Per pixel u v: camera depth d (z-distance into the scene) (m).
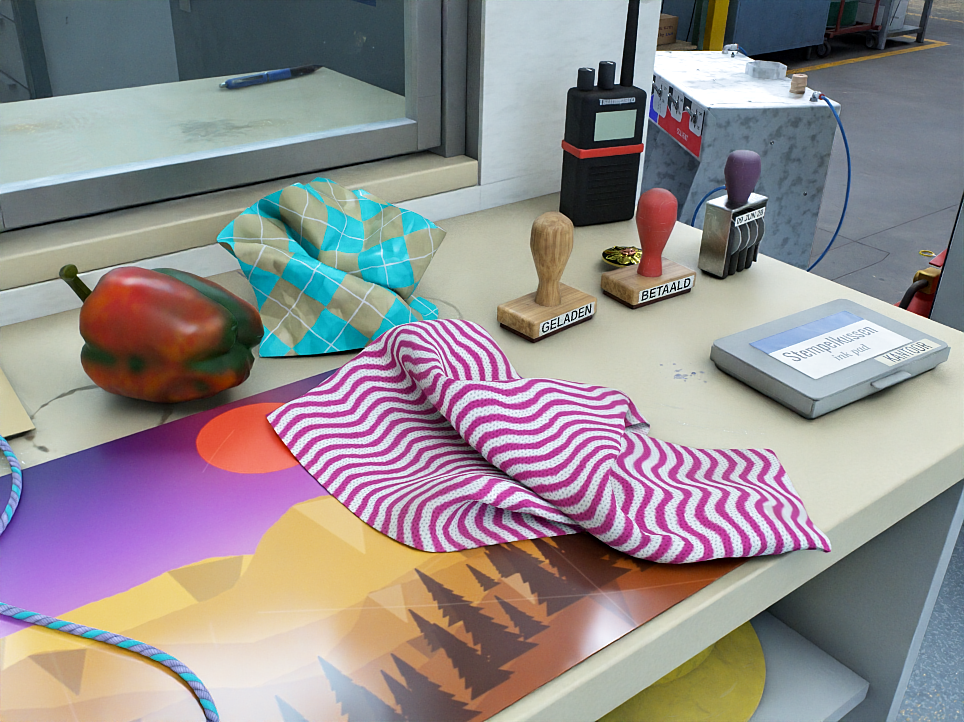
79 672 0.362
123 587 0.403
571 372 0.577
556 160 0.858
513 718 0.351
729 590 0.414
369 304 0.585
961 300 1.654
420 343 0.506
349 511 0.451
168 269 0.534
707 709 0.706
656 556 0.416
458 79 0.782
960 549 1.899
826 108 1.595
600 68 0.745
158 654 0.366
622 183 0.784
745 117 1.581
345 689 0.358
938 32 7.121
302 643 0.378
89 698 0.351
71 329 0.610
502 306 0.618
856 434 0.524
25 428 0.501
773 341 0.580
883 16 6.387
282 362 0.579
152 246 0.658
